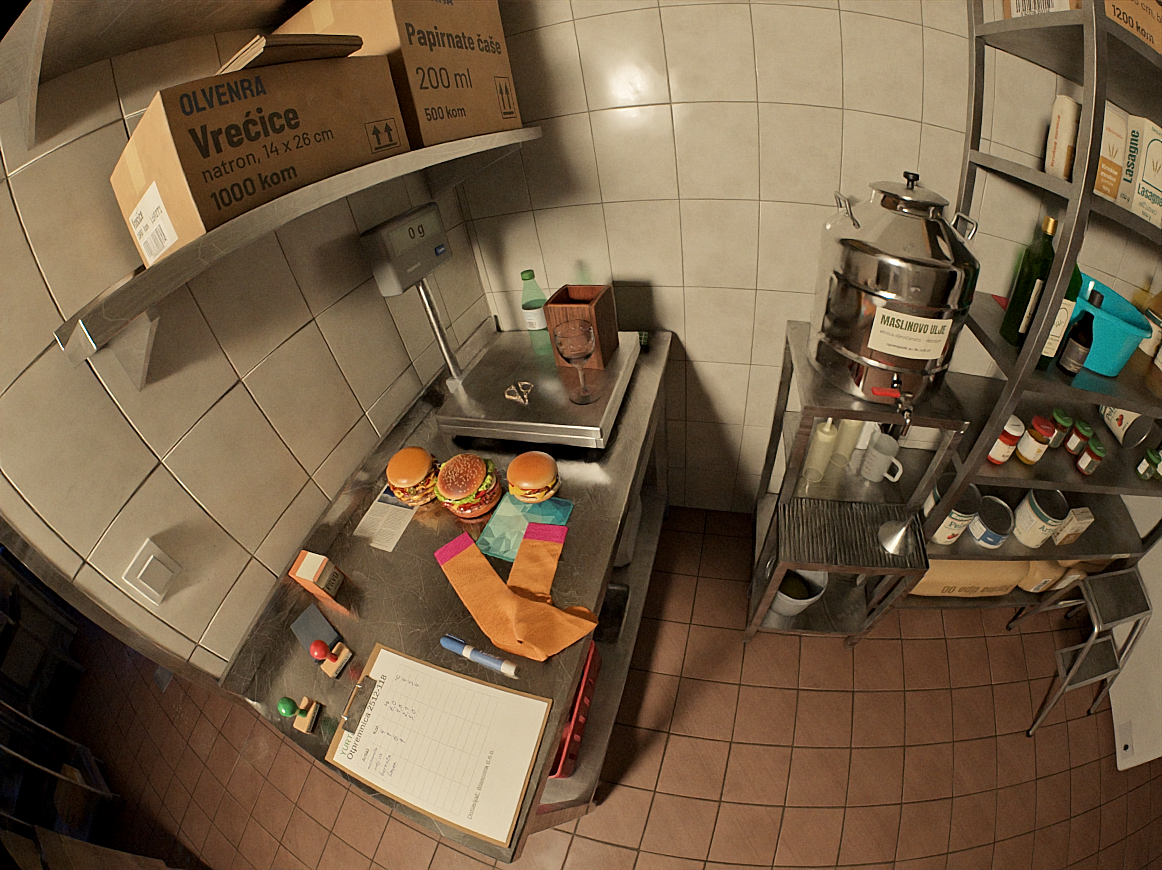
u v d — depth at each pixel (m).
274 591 0.601
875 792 0.807
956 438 0.722
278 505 0.638
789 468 0.929
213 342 0.480
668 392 1.375
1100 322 0.425
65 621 1.244
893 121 0.615
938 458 0.783
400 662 0.550
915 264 0.544
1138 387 0.432
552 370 0.954
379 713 0.486
